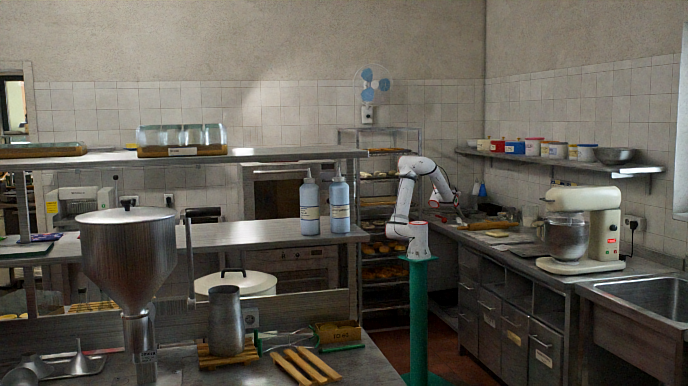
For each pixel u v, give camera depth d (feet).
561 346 9.810
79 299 14.613
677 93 9.865
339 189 6.972
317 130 15.502
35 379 6.068
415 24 15.787
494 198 16.254
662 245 10.362
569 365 9.671
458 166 16.576
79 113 14.092
